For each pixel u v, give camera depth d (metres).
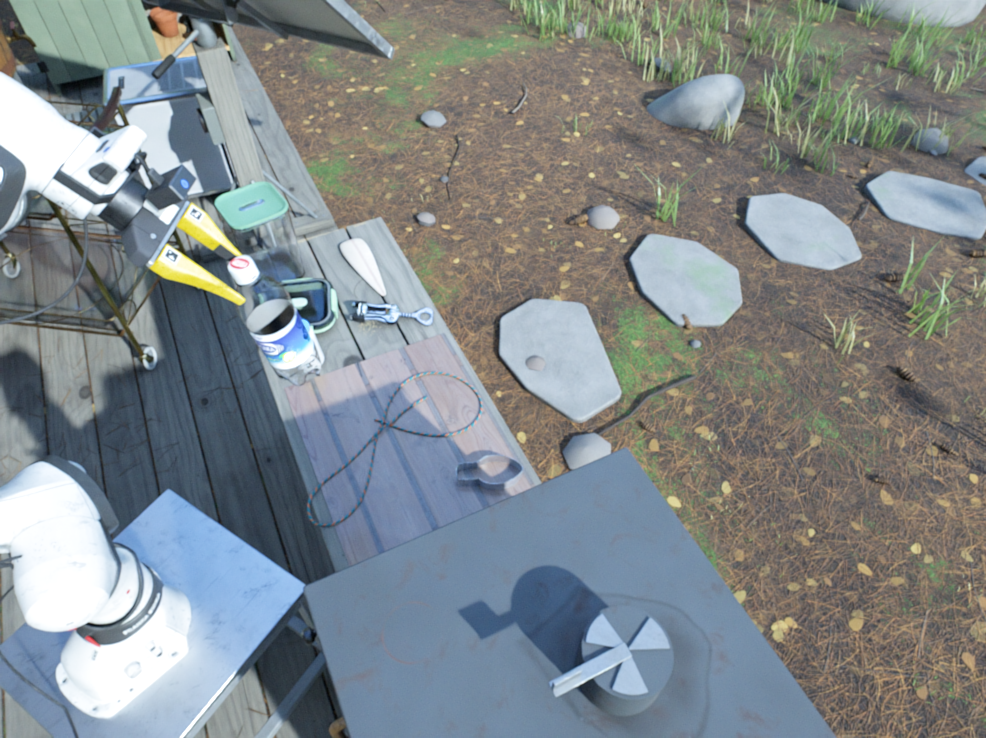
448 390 1.397
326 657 0.724
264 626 1.209
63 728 1.103
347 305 1.553
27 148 0.727
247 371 2.279
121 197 0.788
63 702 1.127
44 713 1.117
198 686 1.145
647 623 0.684
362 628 0.744
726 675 0.716
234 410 2.175
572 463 2.040
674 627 0.747
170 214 0.838
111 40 3.307
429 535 0.814
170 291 2.519
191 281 0.849
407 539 1.187
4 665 1.164
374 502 1.233
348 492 1.245
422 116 3.247
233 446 2.089
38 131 0.729
